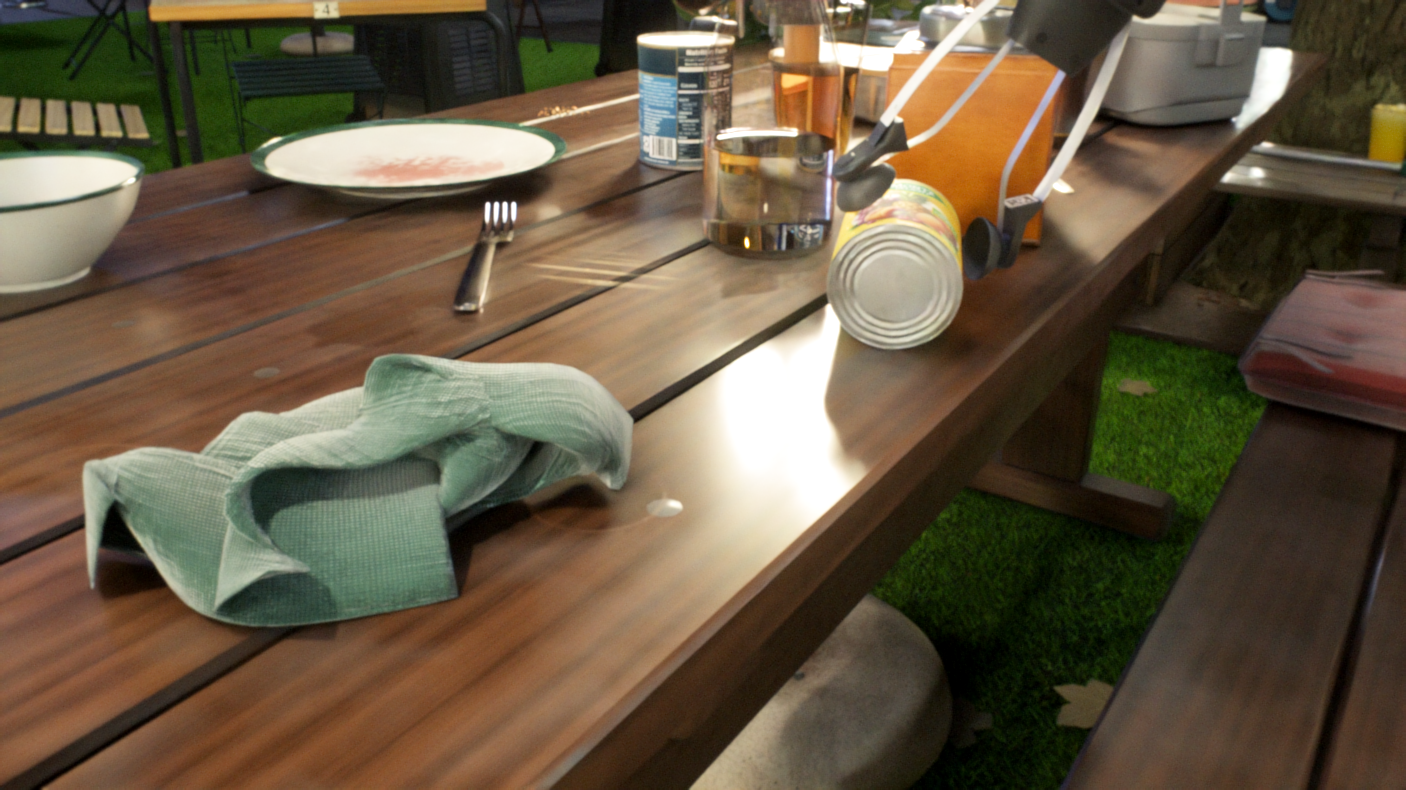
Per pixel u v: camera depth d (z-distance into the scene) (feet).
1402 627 3.091
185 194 3.183
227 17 8.119
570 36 24.817
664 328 2.289
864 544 3.427
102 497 1.393
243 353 2.149
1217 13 4.192
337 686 1.280
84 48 22.502
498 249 2.749
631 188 3.285
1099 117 4.316
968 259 2.430
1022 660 5.337
